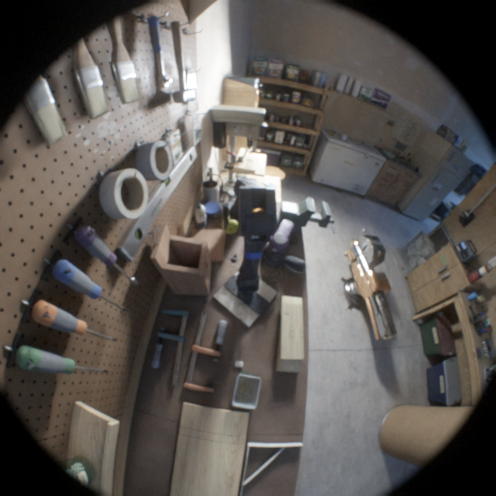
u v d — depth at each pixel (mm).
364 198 2851
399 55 1037
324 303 1703
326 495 661
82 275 236
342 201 2724
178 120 526
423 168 2113
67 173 197
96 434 189
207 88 738
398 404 1091
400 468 676
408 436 672
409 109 1682
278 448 426
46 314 149
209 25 439
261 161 1218
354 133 2430
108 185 269
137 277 496
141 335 538
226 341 641
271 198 410
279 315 712
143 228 452
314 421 1090
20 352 115
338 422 1070
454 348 1098
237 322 685
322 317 1620
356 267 1702
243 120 905
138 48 203
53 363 159
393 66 1227
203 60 561
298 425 475
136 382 496
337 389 1241
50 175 165
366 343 1476
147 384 518
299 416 495
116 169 318
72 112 157
